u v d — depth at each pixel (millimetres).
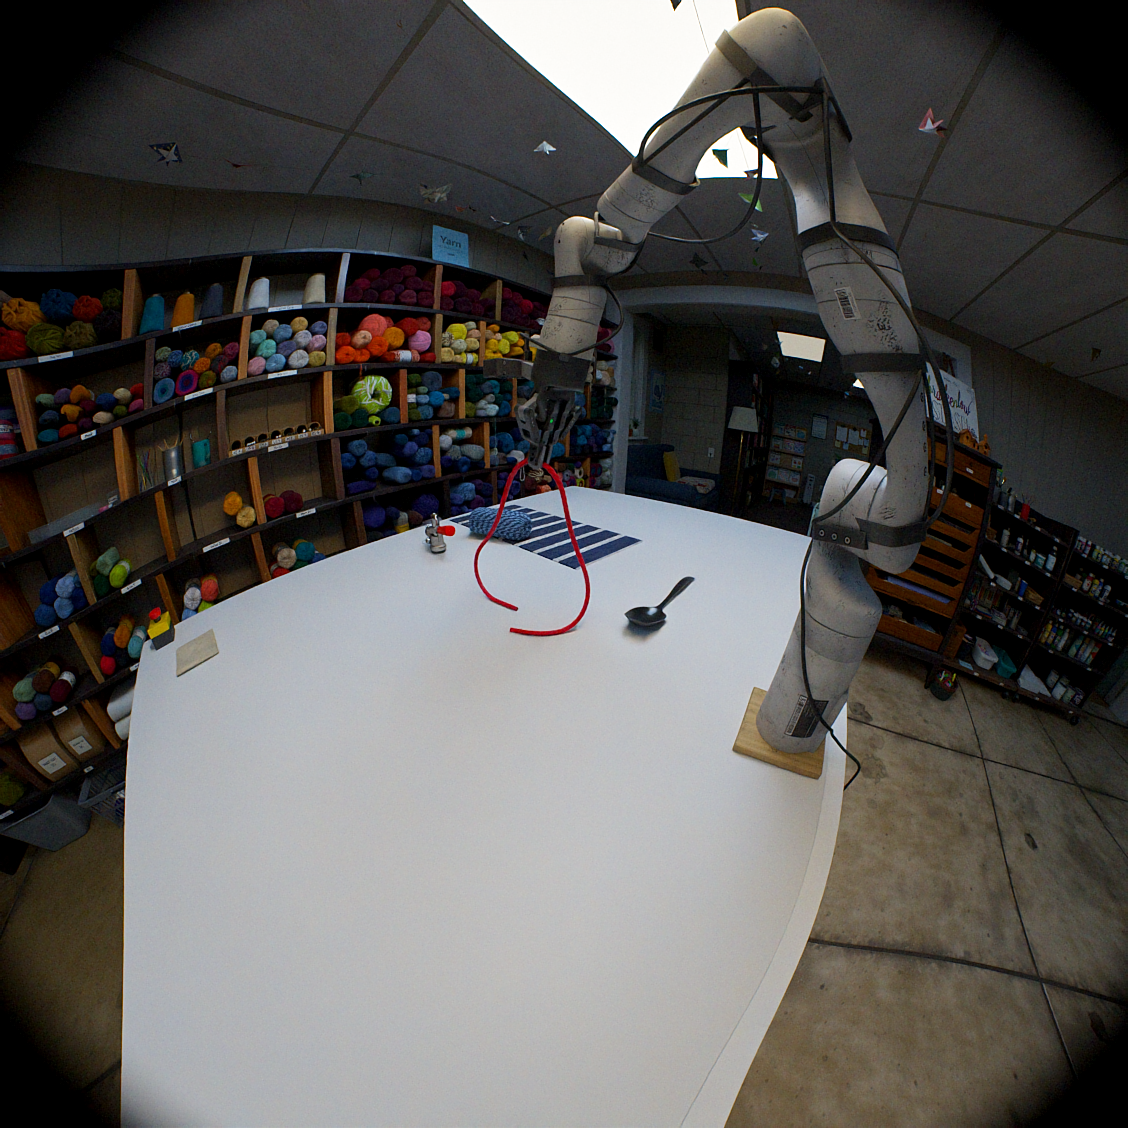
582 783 339
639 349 3261
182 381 495
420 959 144
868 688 1420
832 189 72
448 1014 98
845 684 290
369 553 905
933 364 79
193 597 766
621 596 723
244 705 358
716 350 3369
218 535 879
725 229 1161
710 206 958
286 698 394
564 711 437
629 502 1495
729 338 3215
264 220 444
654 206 211
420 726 395
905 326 118
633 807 310
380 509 1445
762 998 95
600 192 994
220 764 253
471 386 1566
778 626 623
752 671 504
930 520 160
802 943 135
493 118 389
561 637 587
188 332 429
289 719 362
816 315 1540
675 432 4081
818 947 397
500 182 876
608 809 309
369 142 349
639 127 440
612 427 2801
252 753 292
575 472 2551
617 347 2490
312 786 283
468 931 181
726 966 138
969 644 1219
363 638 550
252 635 514
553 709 439
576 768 357
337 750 338
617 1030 94
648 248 1624
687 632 607
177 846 117
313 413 1131
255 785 253
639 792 327
